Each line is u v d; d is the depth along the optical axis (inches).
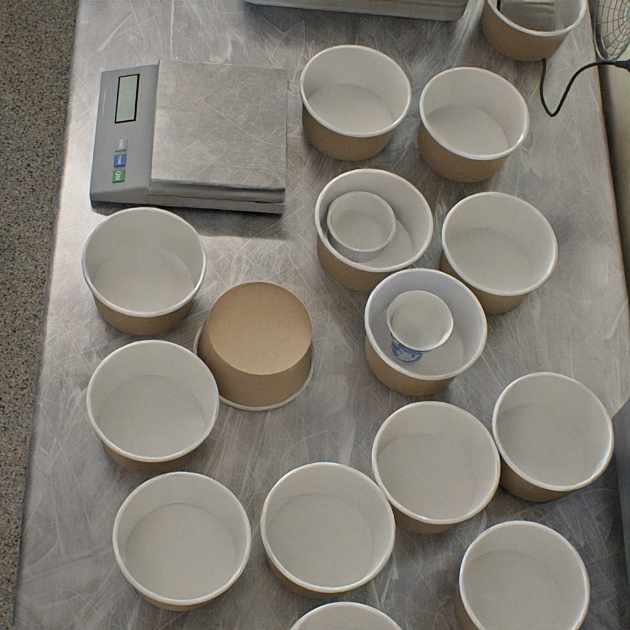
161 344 59.12
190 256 63.37
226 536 58.17
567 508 61.38
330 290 65.07
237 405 61.33
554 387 61.78
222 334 60.09
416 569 59.02
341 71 69.91
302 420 61.65
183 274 63.97
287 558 58.08
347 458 61.07
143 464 57.68
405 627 57.71
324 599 57.81
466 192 68.90
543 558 59.17
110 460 59.45
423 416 60.45
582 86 73.37
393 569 58.88
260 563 58.18
